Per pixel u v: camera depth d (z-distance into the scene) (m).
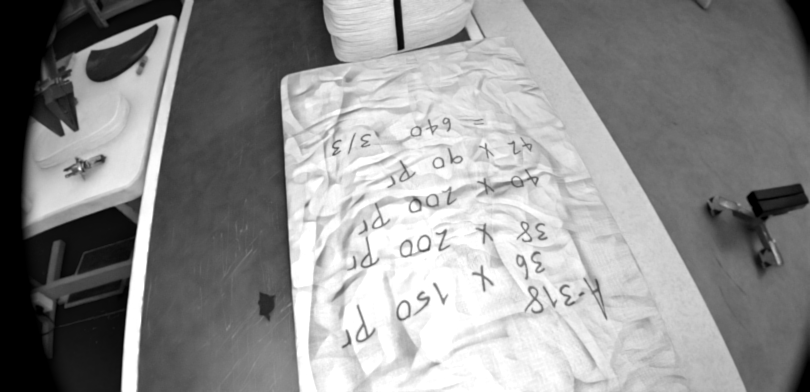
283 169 0.628
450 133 0.571
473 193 0.506
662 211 1.429
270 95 0.718
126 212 0.911
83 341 1.225
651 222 0.555
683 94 1.744
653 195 1.466
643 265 0.522
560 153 0.587
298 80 0.681
